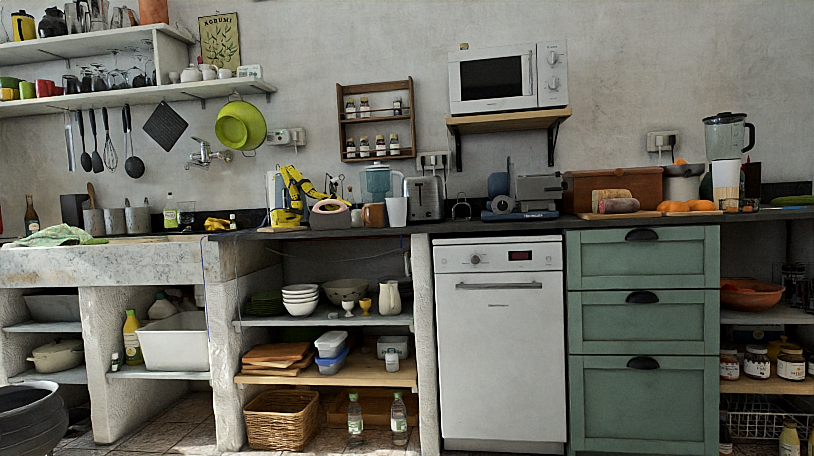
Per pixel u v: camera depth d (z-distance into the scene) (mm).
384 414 2055
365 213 1754
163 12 2229
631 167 1915
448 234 1819
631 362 1562
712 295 1509
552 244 1584
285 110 2319
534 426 1653
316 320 1816
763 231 2004
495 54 1786
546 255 1590
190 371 1944
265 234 1749
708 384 1535
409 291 2106
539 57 1760
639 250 1542
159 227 2470
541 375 1633
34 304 2092
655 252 1534
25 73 2549
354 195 2298
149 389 2233
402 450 1840
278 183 2058
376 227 1739
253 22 2308
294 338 2121
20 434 1683
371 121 2217
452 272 1653
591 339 1594
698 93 1999
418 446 1862
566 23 2064
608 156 2082
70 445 2016
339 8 2227
